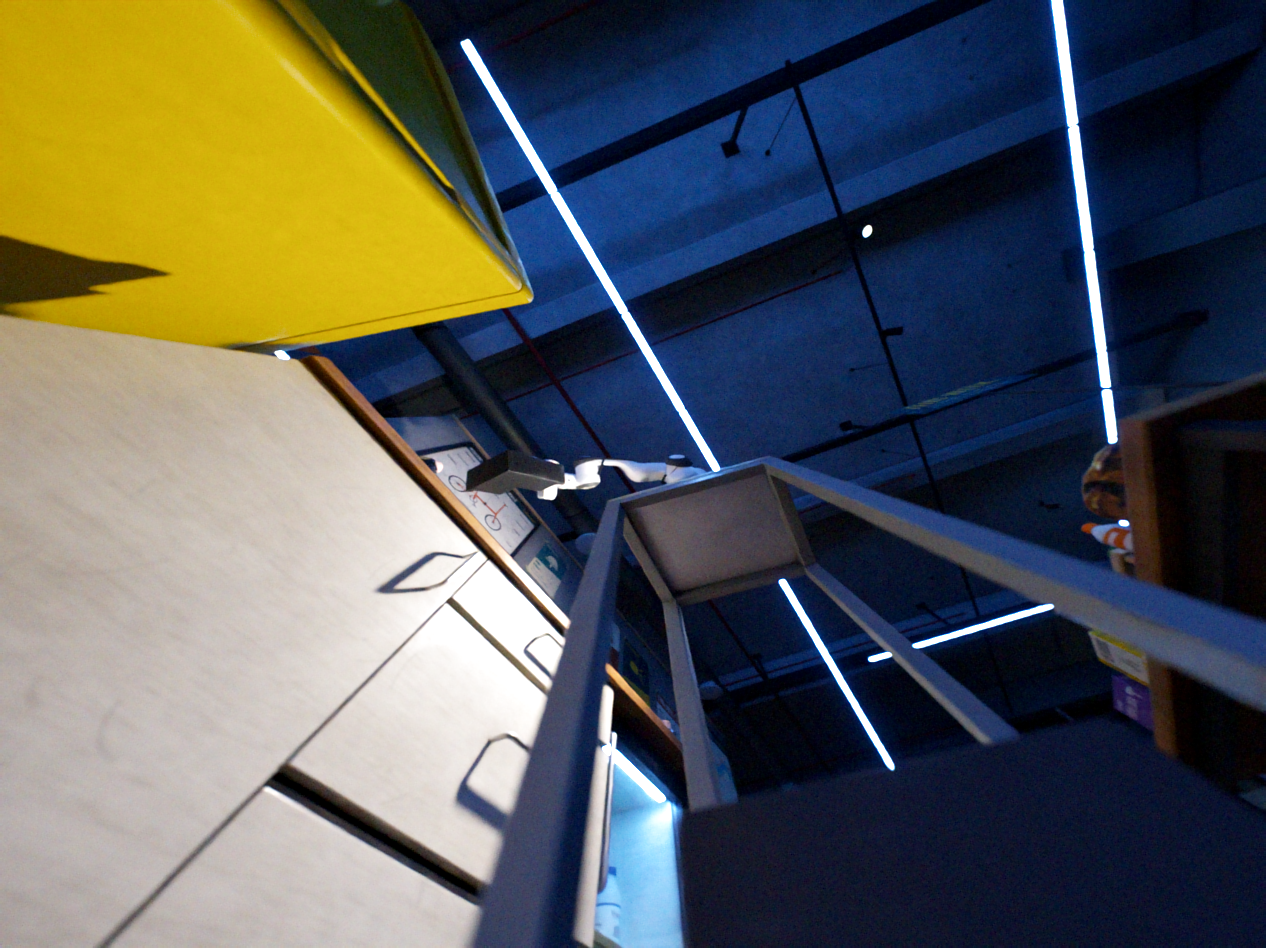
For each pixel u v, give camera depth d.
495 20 2.608
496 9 2.556
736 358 3.534
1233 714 0.547
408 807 0.361
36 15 0.220
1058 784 0.151
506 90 2.747
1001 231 3.249
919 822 0.152
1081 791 0.147
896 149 2.995
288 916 0.259
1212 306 2.975
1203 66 2.645
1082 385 3.801
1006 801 0.150
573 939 0.129
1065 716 4.771
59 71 0.250
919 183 2.822
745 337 3.468
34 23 0.224
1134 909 0.116
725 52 2.730
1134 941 0.111
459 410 3.585
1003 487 4.196
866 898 0.135
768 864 0.152
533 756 0.186
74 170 0.325
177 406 0.380
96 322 0.598
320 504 0.462
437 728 0.432
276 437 0.460
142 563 0.293
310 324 0.777
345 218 0.459
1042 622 4.558
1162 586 0.493
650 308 3.337
